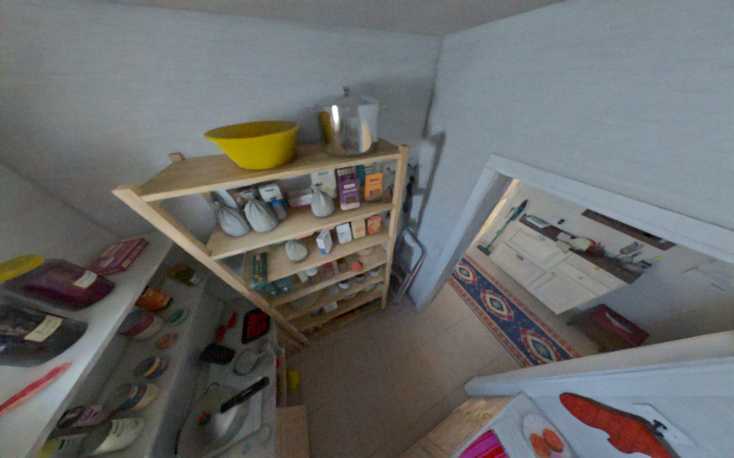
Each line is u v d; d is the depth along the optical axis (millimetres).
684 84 398
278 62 708
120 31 528
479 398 1411
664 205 462
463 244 1272
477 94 820
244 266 1060
